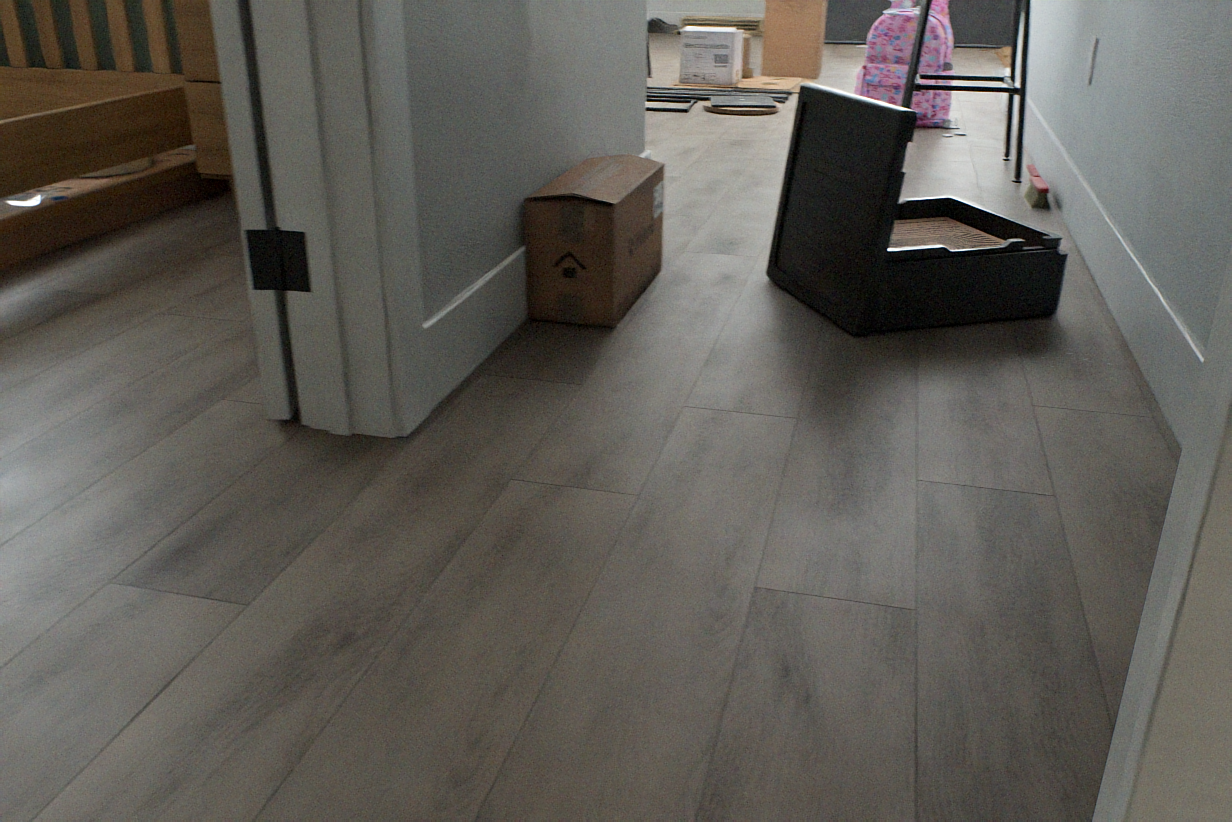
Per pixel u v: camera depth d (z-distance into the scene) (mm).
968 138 4048
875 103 1947
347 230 1486
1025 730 1019
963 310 2064
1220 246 1550
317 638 1145
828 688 1074
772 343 1987
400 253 1513
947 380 1826
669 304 2194
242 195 1493
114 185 2697
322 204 1467
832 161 2095
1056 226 2813
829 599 1219
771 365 1885
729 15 8471
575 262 2017
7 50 3147
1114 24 2532
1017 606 1208
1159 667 285
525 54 1974
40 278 2329
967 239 2222
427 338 1644
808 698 1060
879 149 1937
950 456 1558
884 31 4204
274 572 1262
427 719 1028
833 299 2090
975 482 1484
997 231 2249
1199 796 292
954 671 1100
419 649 1128
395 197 1479
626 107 2746
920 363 1898
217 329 2037
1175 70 1916
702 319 2109
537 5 2009
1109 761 326
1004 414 1697
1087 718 1035
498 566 1278
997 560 1298
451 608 1197
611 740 1002
